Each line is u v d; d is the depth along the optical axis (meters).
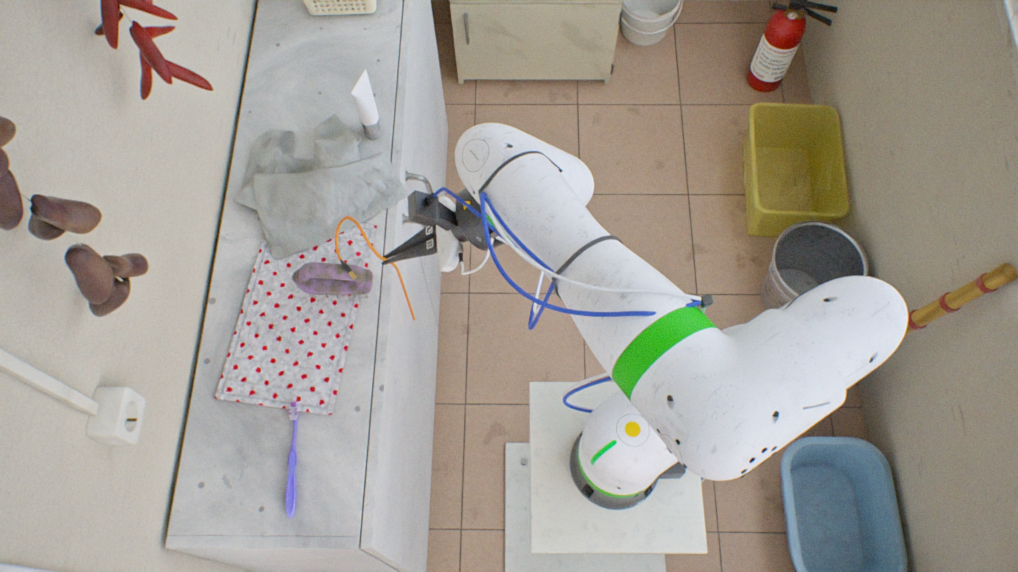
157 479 1.267
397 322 1.509
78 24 1.038
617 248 0.936
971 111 1.708
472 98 2.660
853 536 2.103
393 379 1.466
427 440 2.006
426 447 1.986
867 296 0.860
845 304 0.858
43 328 0.964
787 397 0.813
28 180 0.934
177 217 1.333
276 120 1.580
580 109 2.639
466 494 2.156
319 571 1.687
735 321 2.343
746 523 2.121
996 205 1.616
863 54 2.245
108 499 1.118
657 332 0.854
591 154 2.571
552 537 1.379
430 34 2.025
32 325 0.943
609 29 2.412
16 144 0.912
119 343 1.144
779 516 2.127
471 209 1.155
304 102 1.596
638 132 2.602
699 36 2.752
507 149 1.018
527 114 2.633
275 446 1.327
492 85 2.680
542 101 2.653
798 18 2.393
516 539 2.098
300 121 1.579
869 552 2.062
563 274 0.941
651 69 2.700
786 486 2.007
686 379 0.825
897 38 2.045
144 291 1.218
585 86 2.675
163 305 1.283
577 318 0.928
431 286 2.074
